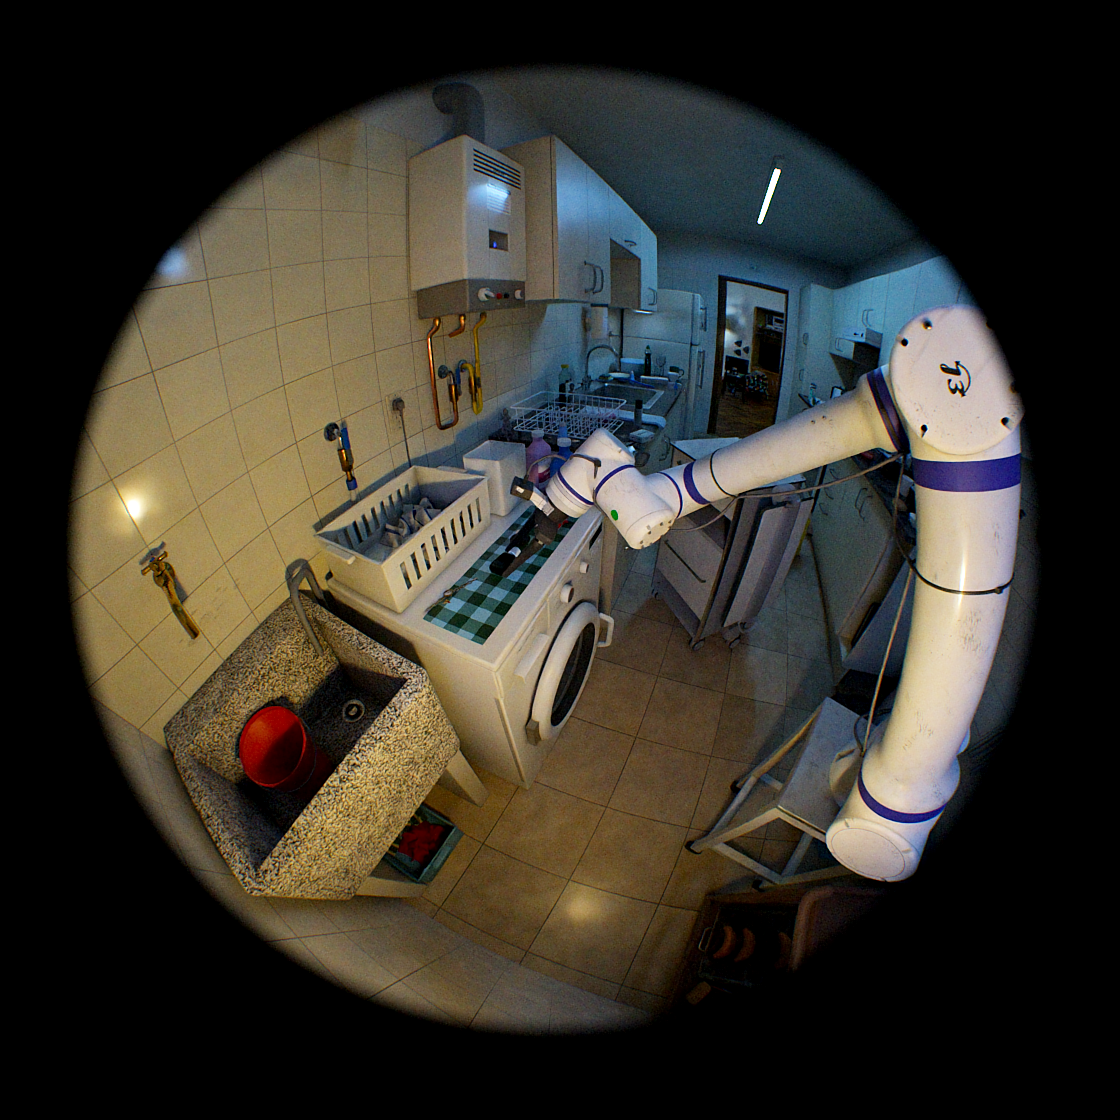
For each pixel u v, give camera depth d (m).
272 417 0.603
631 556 1.931
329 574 0.890
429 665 0.780
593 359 2.297
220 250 0.304
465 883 0.819
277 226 0.377
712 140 0.842
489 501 1.033
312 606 0.736
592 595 1.213
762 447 0.487
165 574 0.377
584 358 2.154
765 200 1.290
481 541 0.951
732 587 1.455
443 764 0.708
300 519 0.761
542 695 0.884
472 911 0.727
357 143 0.392
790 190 1.101
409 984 0.269
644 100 0.643
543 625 0.826
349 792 0.423
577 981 0.517
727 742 1.252
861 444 0.343
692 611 1.722
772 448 0.470
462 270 0.736
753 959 0.443
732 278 2.903
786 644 1.631
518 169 0.680
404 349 0.912
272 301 0.471
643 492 0.634
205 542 0.505
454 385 1.105
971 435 0.127
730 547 1.279
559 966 0.563
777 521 1.145
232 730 0.489
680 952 0.565
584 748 1.299
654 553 2.286
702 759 1.208
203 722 0.427
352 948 0.289
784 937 0.461
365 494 0.957
